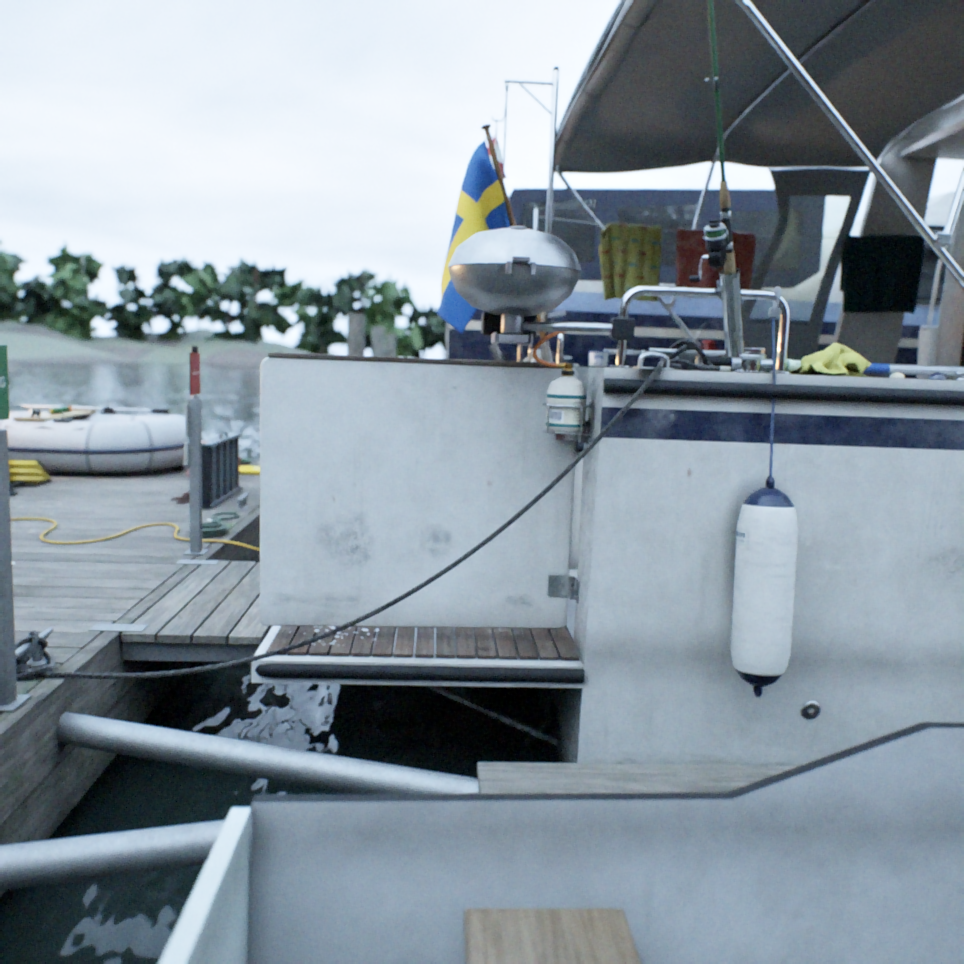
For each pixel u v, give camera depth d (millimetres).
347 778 1965
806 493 2334
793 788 1527
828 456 2315
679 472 2319
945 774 1545
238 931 1373
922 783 1543
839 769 1531
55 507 4481
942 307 5169
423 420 2500
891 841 1543
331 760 1993
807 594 2393
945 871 1551
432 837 1477
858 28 3462
